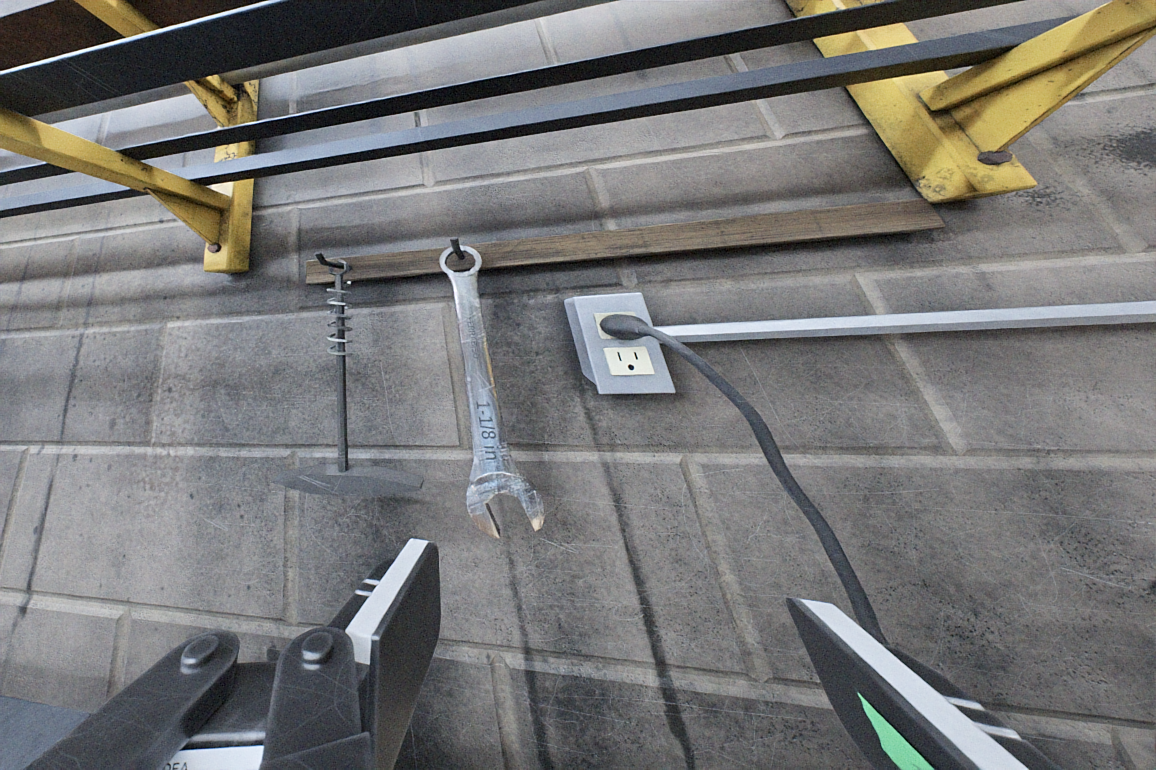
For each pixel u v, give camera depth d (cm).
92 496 39.6
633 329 23.7
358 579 31.6
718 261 33.4
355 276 38.6
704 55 23.5
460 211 40.9
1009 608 23.2
